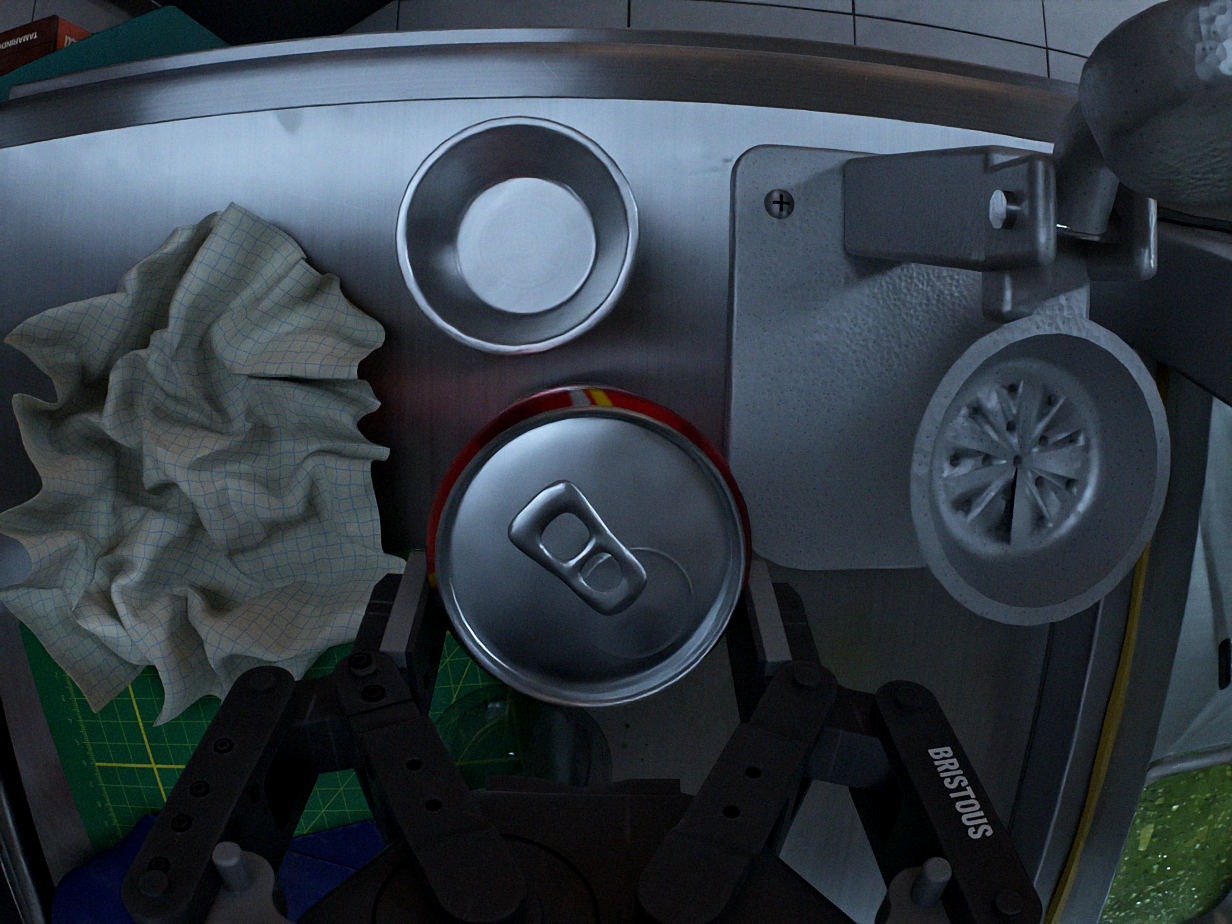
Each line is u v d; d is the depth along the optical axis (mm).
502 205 272
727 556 176
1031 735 313
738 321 274
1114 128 103
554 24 1116
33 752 303
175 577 279
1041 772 301
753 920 110
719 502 175
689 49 270
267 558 282
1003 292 165
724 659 302
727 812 123
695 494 174
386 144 269
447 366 282
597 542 172
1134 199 143
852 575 298
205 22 840
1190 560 271
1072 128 138
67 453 267
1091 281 278
